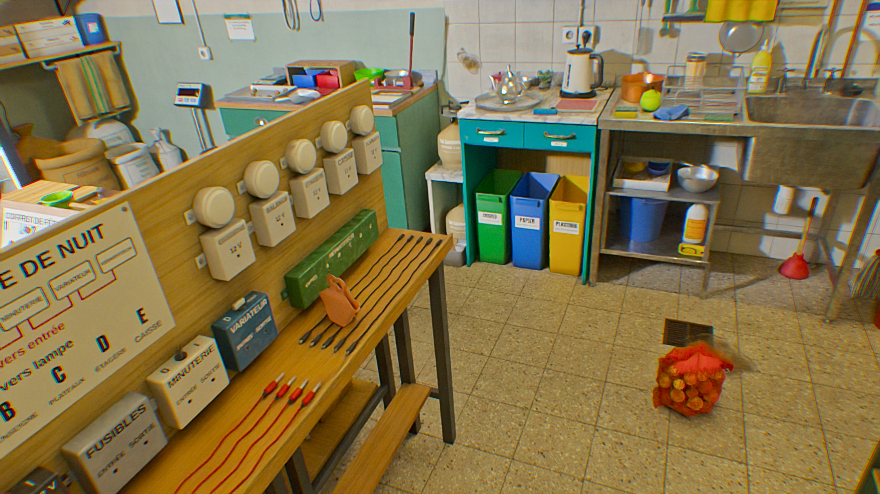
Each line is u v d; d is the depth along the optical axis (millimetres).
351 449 2069
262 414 1073
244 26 3600
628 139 2990
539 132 2573
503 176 3237
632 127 2388
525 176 3132
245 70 3772
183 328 1028
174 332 1010
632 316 2644
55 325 804
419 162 3188
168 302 988
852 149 2148
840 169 2200
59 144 3746
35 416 797
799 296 2689
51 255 785
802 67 2533
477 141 2719
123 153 4128
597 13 2751
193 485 941
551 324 2635
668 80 2757
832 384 2182
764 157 2283
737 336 2470
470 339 2581
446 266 3169
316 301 1402
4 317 740
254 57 3691
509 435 2073
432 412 2201
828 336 2426
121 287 894
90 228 832
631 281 2903
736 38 2576
